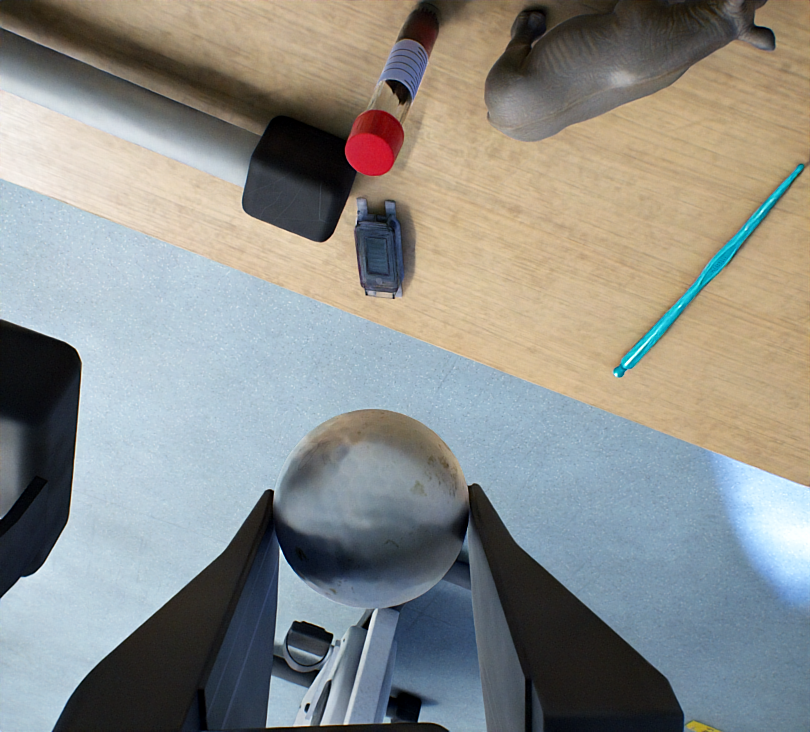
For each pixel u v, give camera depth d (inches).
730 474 69.18
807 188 17.77
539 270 20.58
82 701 5.84
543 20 16.29
